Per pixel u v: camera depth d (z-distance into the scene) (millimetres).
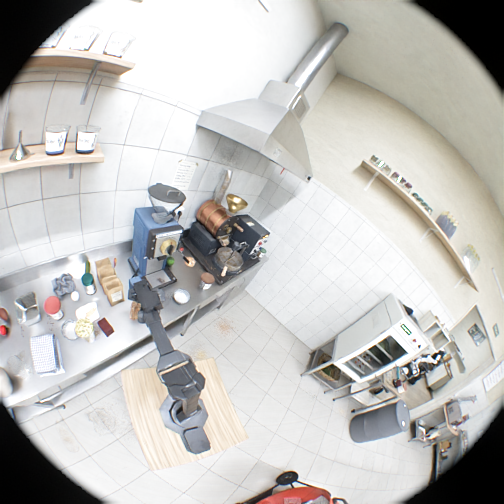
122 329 606
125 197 733
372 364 1270
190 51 376
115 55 143
